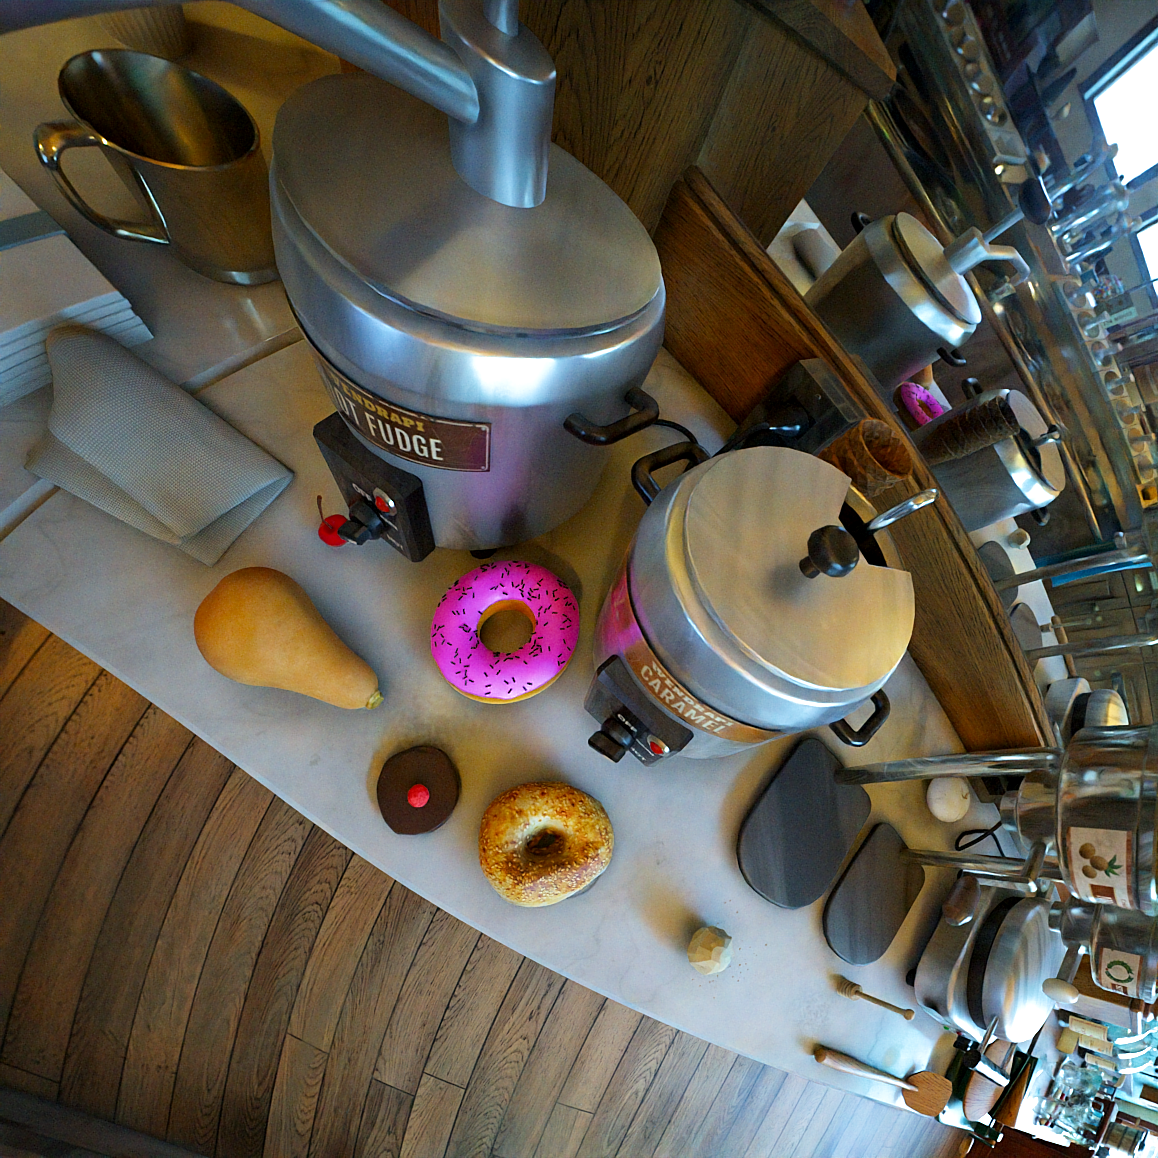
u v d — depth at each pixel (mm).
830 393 162
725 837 347
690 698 180
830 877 424
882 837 465
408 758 153
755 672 165
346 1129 515
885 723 449
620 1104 1148
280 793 93
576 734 239
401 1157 634
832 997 480
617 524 198
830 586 169
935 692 487
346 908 516
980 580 322
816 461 137
